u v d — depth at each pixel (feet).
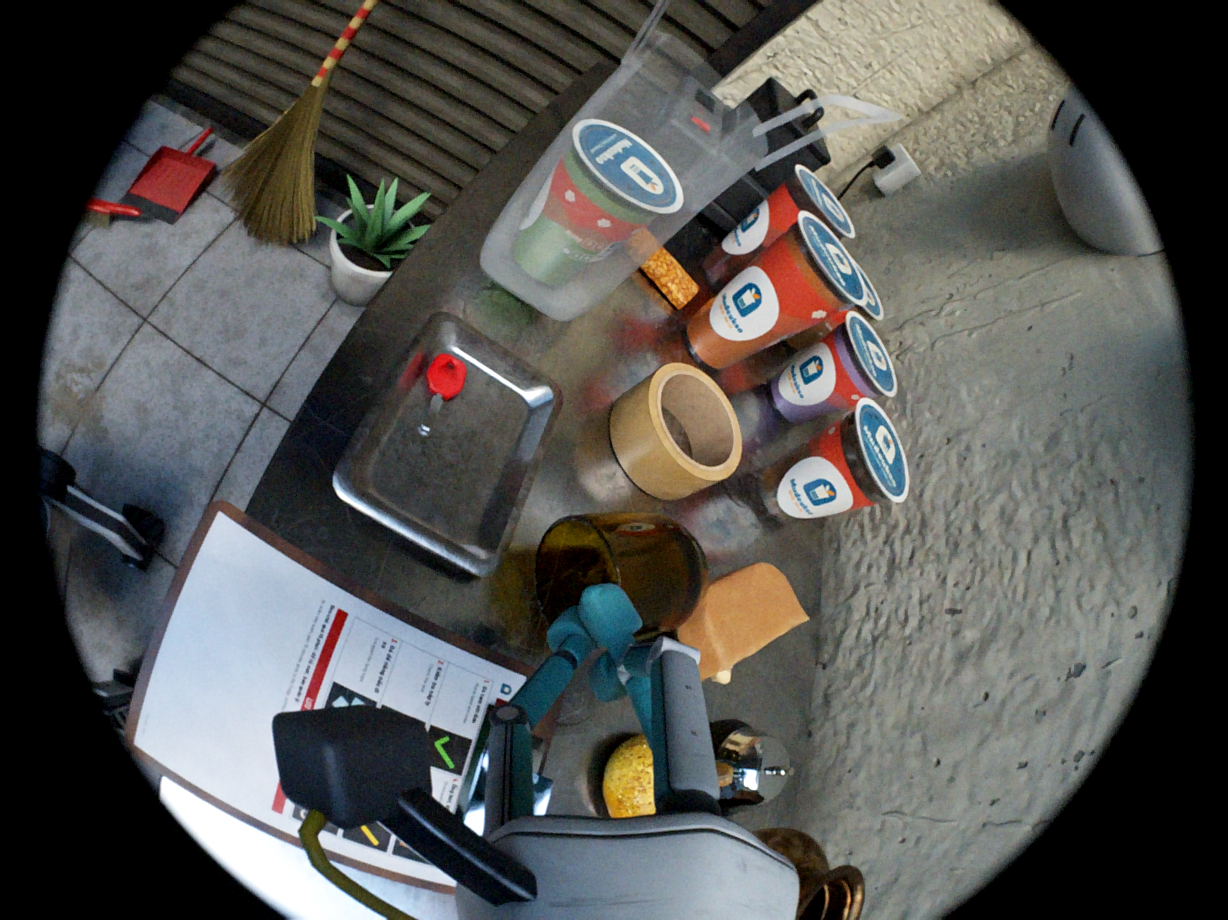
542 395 1.204
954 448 1.501
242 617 0.672
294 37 2.668
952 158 2.051
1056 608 0.937
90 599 1.745
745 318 1.491
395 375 0.979
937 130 2.241
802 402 1.763
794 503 1.530
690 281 1.760
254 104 3.242
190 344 2.780
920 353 1.816
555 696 0.657
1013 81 1.731
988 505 1.293
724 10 2.410
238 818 0.495
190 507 2.489
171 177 2.853
